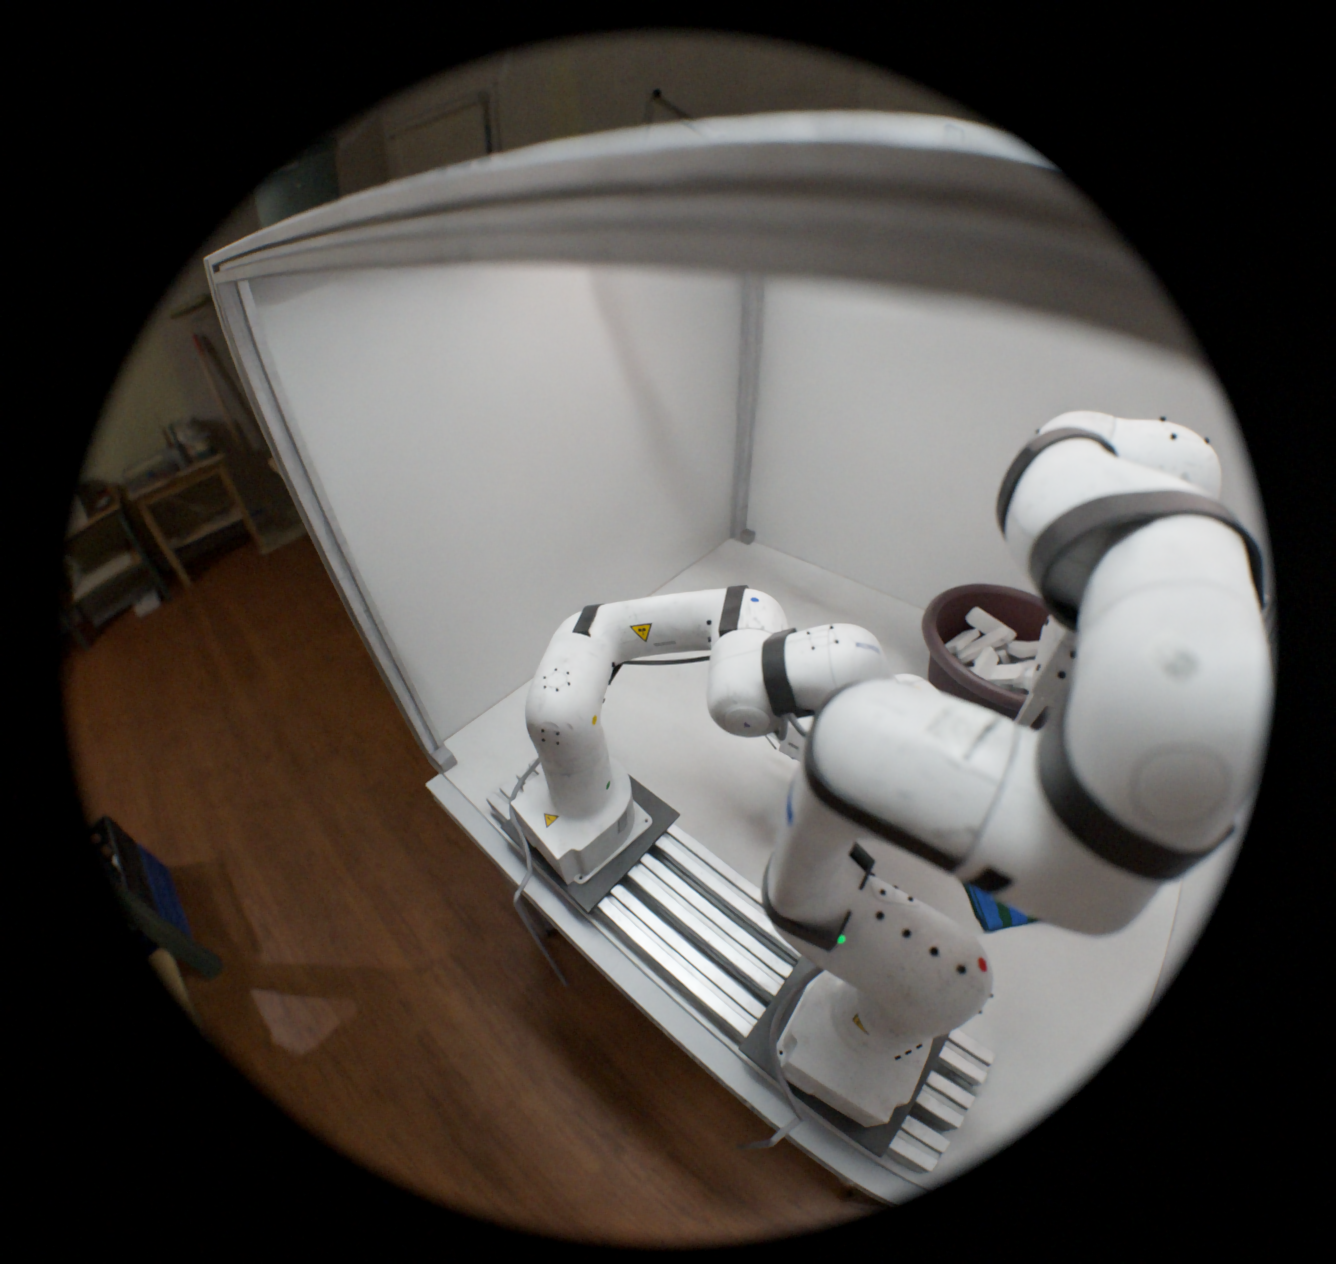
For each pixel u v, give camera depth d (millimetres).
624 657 628
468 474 714
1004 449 851
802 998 550
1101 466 238
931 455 942
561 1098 1131
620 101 1718
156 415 2404
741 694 462
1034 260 76
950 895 674
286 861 1574
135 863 1302
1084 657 193
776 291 963
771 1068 504
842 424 1025
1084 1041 517
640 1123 1092
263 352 446
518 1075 1167
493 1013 1273
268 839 1629
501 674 931
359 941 1399
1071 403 745
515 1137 1064
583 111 1835
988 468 885
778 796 798
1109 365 681
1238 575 173
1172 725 148
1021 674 794
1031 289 78
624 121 1761
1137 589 187
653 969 623
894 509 1048
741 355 1056
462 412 667
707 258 114
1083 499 236
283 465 507
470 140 2224
